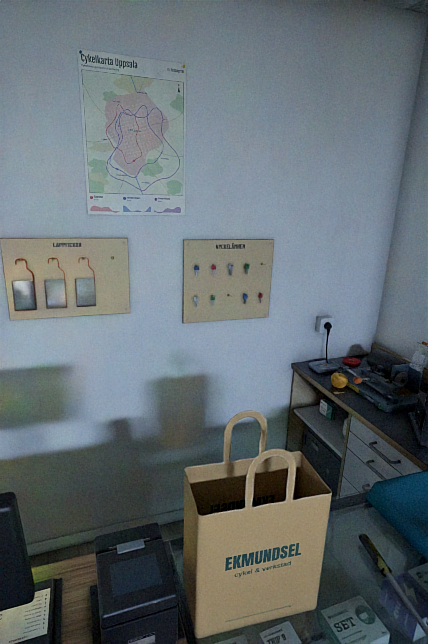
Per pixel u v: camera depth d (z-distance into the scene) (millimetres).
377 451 1599
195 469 852
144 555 832
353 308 2273
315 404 2365
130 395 1989
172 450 2165
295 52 1759
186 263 1865
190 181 1777
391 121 2005
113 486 2112
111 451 2047
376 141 2011
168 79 1629
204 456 2245
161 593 755
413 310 2104
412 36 1910
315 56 1792
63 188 1624
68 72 1516
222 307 1991
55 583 911
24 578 618
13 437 1862
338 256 2139
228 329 2056
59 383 1856
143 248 1797
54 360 1817
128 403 1999
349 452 1833
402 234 2137
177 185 1762
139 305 1868
